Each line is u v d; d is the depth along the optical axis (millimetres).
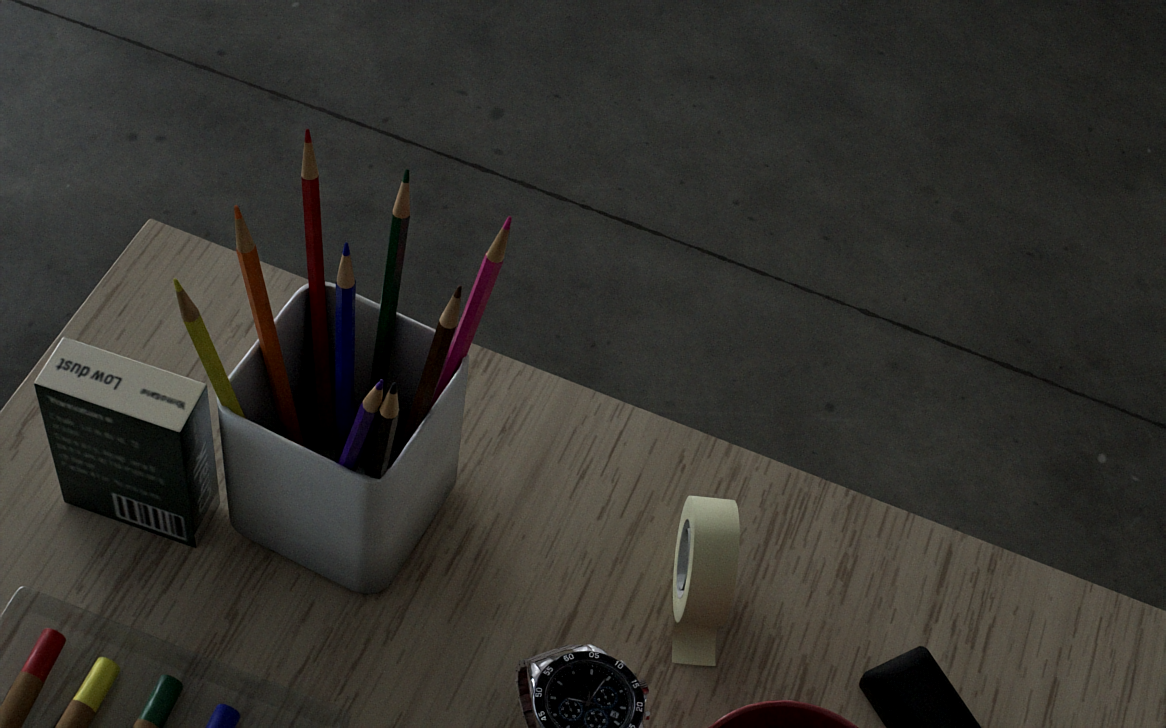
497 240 607
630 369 1990
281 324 658
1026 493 1956
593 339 2011
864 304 2106
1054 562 1900
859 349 2059
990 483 1958
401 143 2171
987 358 2079
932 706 680
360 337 686
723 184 2204
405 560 696
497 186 2146
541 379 773
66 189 2046
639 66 2326
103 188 2056
